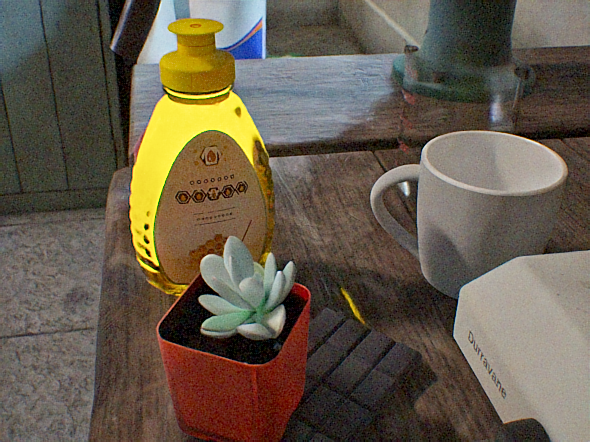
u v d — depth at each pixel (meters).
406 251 0.486
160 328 0.311
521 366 0.319
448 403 0.364
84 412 1.494
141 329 0.411
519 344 0.329
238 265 0.311
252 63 0.792
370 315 0.425
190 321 0.328
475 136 0.459
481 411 0.360
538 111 0.682
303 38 1.769
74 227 2.128
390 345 0.385
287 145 0.612
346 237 0.500
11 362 1.622
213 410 0.315
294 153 0.616
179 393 0.317
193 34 0.360
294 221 0.518
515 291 0.353
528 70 0.717
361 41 1.671
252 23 1.077
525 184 0.457
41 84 2.004
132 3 0.652
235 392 0.301
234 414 0.310
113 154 2.144
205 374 0.302
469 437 0.345
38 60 1.970
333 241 0.496
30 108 2.032
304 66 0.785
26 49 1.949
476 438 0.344
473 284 0.371
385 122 0.653
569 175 0.588
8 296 1.832
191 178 0.390
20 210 2.183
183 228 0.402
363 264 0.472
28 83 1.996
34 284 1.878
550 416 0.295
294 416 0.345
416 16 1.301
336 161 0.604
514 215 0.393
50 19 1.921
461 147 0.461
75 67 1.997
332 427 0.337
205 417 0.320
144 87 0.722
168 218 0.399
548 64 0.804
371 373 0.366
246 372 0.291
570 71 0.784
